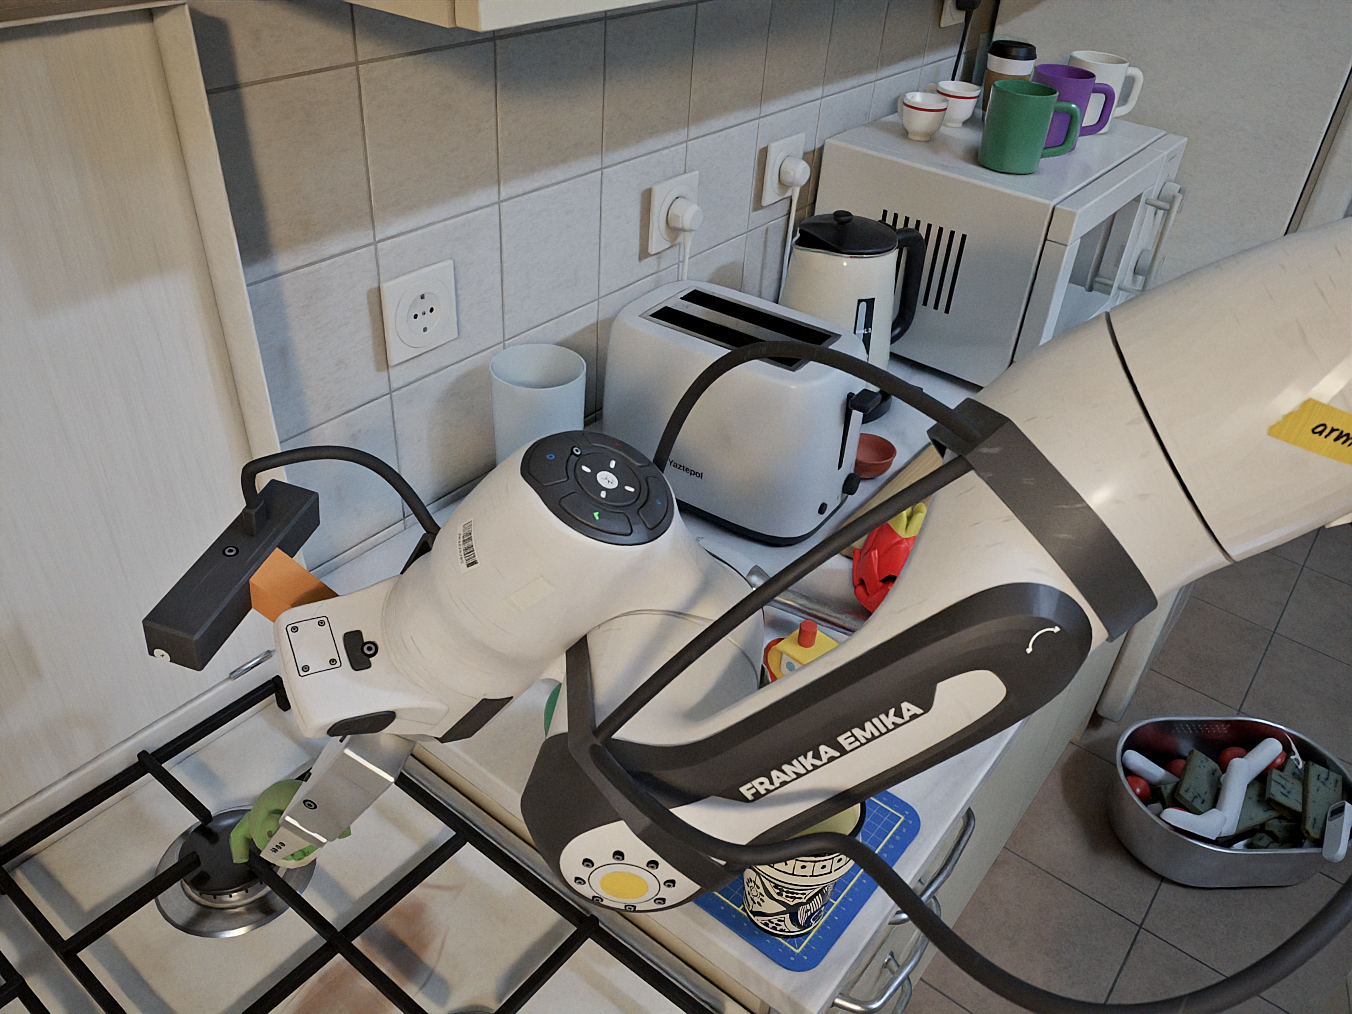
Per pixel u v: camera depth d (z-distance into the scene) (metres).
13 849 0.760
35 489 0.696
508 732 0.864
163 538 0.788
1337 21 1.369
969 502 0.394
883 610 0.400
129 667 0.805
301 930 0.762
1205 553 0.380
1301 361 0.342
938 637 0.378
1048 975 1.689
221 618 0.525
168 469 0.771
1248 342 0.350
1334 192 1.457
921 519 0.942
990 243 1.286
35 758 0.767
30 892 0.769
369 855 0.817
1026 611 0.371
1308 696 2.260
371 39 0.826
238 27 0.736
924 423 1.318
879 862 0.355
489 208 1.005
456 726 0.534
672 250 1.277
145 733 0.838
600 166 1.108
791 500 1.052
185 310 0.736
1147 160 1.394
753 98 1.282
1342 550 2.717
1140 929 1.770
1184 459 0.360
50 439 0.692
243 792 0.857
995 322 1.328
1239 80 1.470
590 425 1.261
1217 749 2.017
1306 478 0.352
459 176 0.958
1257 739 1.997
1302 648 2.389
